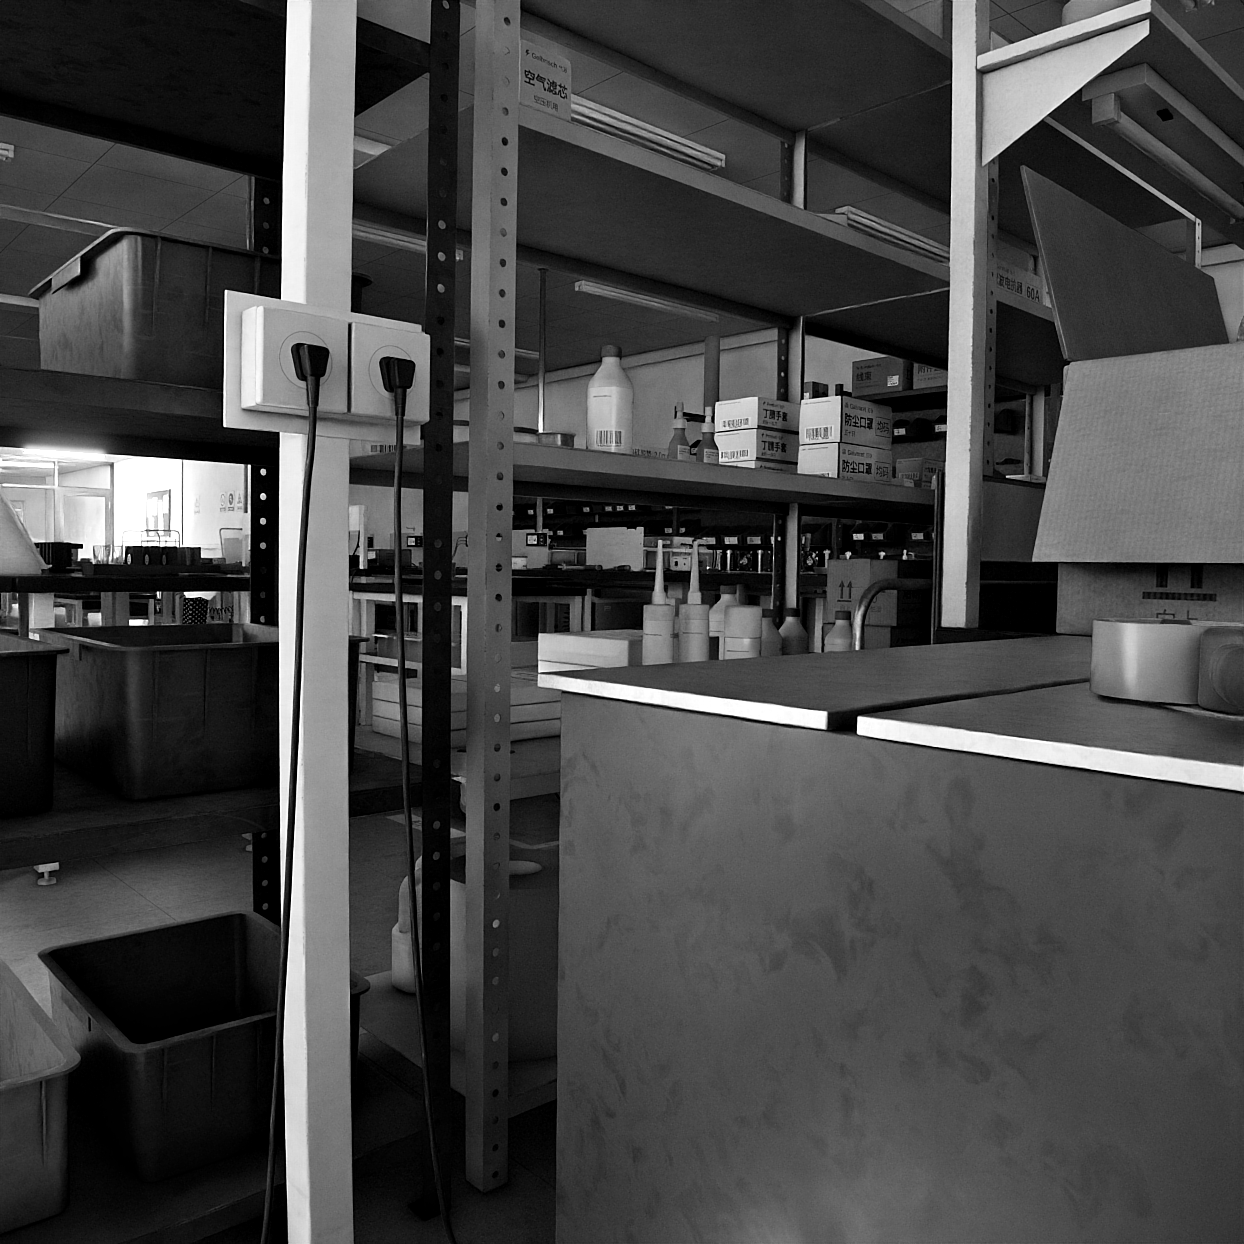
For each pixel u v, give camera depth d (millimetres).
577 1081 817
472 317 1338
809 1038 650
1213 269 5831
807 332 2502
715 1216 711
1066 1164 529
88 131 1426
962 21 1537
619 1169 783
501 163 1313
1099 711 636
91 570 2906
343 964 1035
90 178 5052
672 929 736
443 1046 1317
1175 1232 488
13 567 2933
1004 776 552
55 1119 1087
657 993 749
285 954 929
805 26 1947
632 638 1836
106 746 1187
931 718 597
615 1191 787
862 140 2476
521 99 1448
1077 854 524
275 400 915
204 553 16673
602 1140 796
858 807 620
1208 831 478
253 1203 1157
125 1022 1486
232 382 930
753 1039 683
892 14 1868
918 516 2859
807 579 4486
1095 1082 518
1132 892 504
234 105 1404
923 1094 591
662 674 823
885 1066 609
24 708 1054
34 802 1067
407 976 1724
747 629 1780
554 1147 1490
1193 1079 483
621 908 775
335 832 1023
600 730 787
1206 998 479
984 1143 563
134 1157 1171
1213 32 3480
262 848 1666
